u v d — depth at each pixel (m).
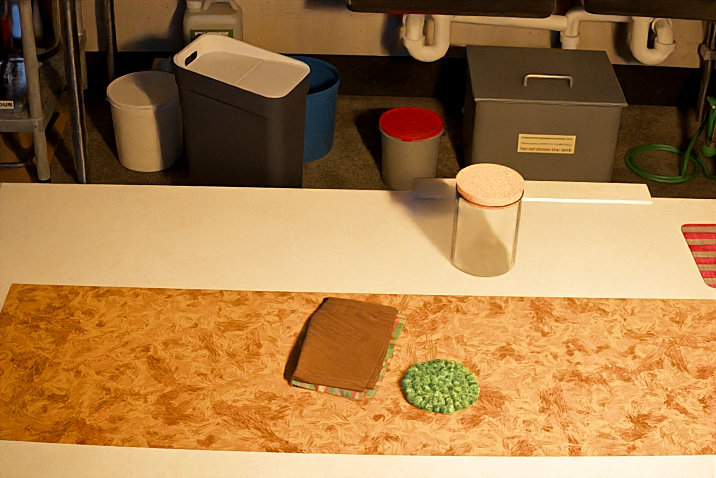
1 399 1.535
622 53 4.103
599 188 2.014
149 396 1.555
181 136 3.758
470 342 1.669
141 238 1.861
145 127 3.629
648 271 1.824
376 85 4.172
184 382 1.581
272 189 1.991
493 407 1.557
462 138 3.895
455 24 4.048
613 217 1.949
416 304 1.739
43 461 1.445
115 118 3.658
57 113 3.994
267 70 3.275
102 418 1.515
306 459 1.469
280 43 4.088
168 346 1.642
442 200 1.977
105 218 1.905
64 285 1.751
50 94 3.597
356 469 1.457
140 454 1.465
